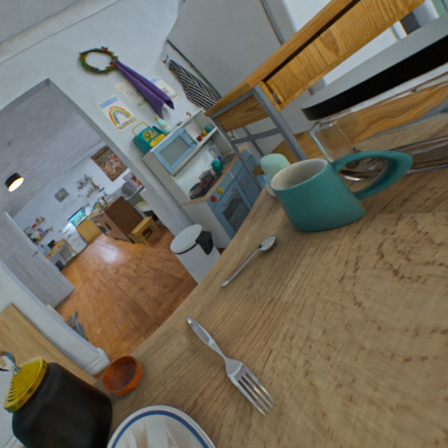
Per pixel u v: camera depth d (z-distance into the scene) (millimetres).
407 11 602
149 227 3404
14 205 6099
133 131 1440
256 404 160
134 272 2645
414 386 144
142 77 1469
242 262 346
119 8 1617
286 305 212
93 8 1540
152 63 1650
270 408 162
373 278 186
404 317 163
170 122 1636
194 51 1596
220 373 207
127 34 1618
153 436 195
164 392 237
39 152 4204
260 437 157
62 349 1359
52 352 1251
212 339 248
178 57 1728
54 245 7256
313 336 177
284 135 684
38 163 4748
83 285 3770
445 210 206
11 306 1279
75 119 4103
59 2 1340
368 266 194
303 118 1346
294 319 195
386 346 157
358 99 225
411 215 213
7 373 1249
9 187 3946
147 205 3141
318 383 158
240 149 1431
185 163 1613
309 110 258
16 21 1235
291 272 239
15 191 5088
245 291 286
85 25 1528
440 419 136
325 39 610
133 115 1565
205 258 1269
